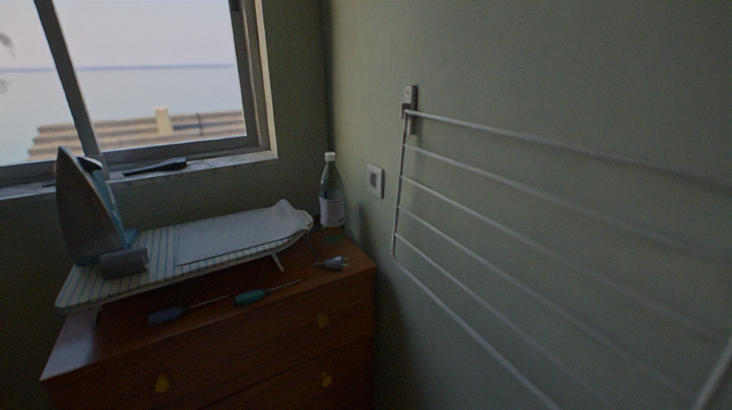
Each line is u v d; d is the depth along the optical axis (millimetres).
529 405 571
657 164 333
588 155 412
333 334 953
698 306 343
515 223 529
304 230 923
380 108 835
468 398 724
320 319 873
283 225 946
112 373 680
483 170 569
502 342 602
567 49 412
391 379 1077
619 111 374
